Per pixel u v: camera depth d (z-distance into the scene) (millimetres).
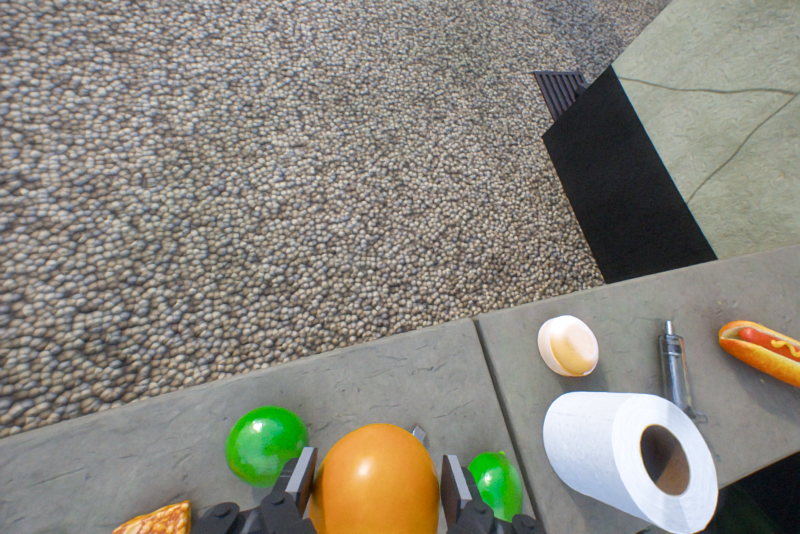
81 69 865
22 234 715
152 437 297
